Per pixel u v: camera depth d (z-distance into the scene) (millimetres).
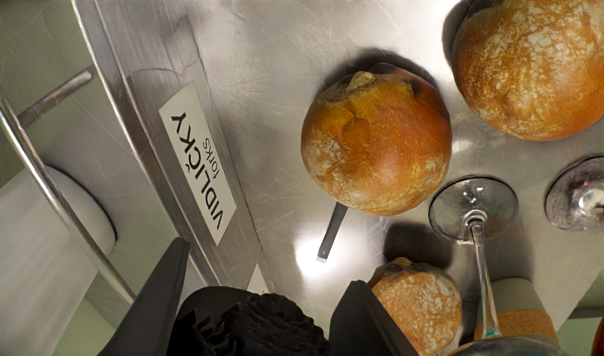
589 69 132
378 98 189
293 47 223
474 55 162
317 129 210
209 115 256
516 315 272
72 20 135
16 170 223
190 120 231
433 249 313
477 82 167
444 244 306
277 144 276
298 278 387
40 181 129
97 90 158
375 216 302
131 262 261
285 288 406
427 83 203
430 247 312
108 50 155
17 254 160
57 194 136
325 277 375
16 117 115
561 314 340
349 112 198
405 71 203
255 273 346
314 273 374
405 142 188
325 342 63
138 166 187
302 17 208
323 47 218
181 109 220
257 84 246
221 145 276
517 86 150
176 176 218
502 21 147
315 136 211
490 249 298
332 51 219
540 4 133
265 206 324
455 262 318
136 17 172
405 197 206
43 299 166
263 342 53
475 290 340
